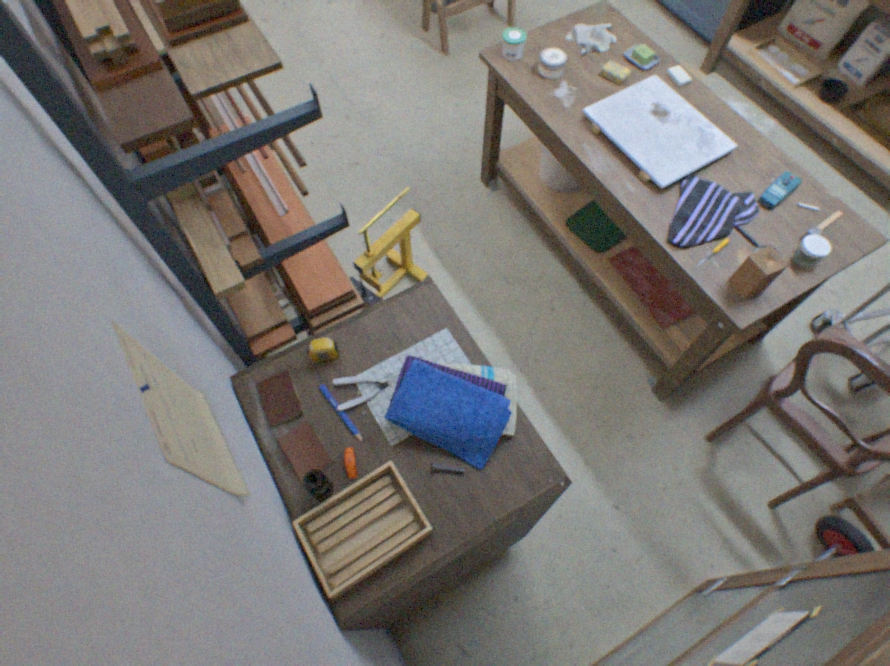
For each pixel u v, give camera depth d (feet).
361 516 4.056
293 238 4.603
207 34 3.898
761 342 8.341
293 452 4.249
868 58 9.637
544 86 7.311
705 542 7.072
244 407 4.456
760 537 7.099
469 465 4.237
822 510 7.247
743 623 4.547
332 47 11.419
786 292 5.872
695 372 7.645
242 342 5.239
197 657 1.582
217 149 3.516
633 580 6.876
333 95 10.785
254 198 5.899
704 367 7.730
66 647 1.082
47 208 2.345
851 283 8.801
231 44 3.863
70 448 1.486
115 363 2.164
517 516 4.067
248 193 5.930
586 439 7.679
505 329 8.459
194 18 3.818
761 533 7.120
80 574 1.243
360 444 4.314
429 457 4.266
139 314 2.905
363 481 4.024
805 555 7.003
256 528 2.984
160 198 6.742
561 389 8.014
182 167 3.487
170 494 2.016
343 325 4.789
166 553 1.730
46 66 2.678
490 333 8.429
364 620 4.016
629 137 6.703
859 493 6.801
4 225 1.826
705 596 6.183
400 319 4.813
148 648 1.359
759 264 5.484
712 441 7.661
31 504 1.202
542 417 7.825
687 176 6.588
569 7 11.967
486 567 6.947
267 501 3.630
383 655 5.241
